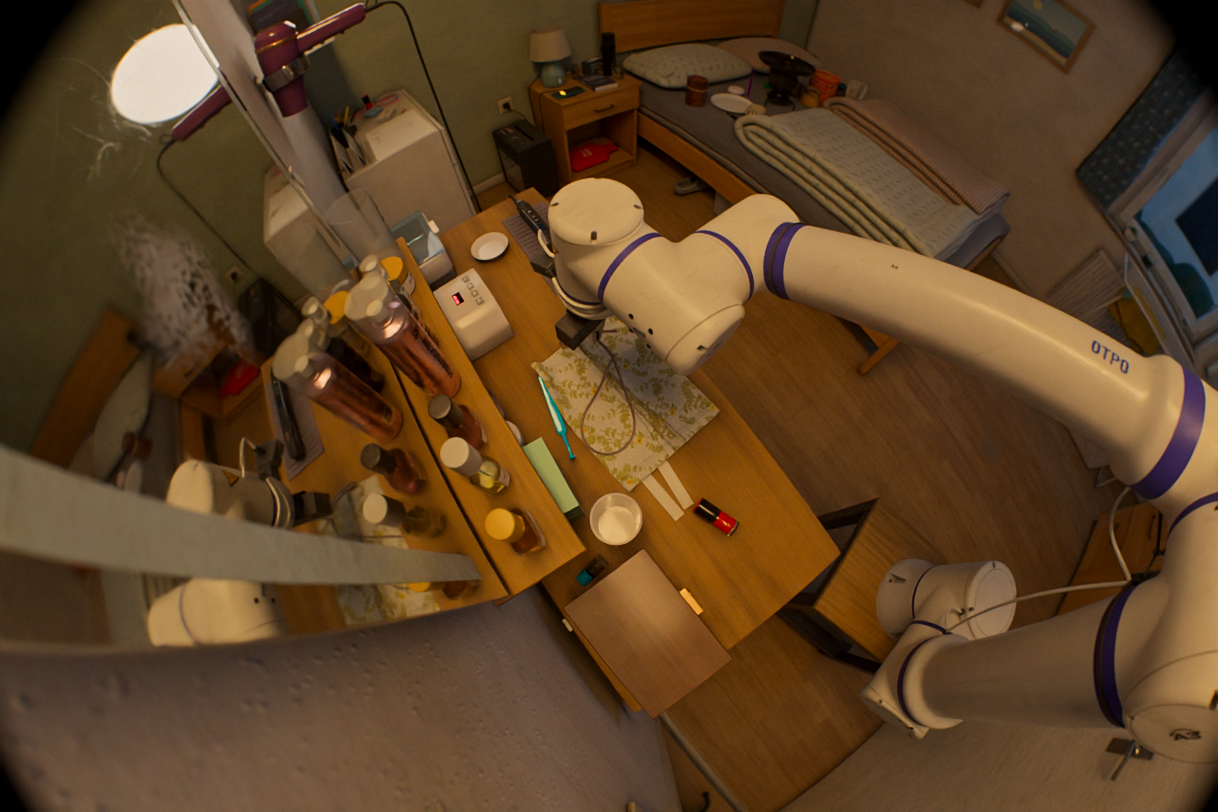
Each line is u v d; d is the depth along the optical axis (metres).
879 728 1.121
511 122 1.691
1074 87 0.608
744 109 1.475
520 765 0.220
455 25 1.056
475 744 0.197
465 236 0.882
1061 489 1.356
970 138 1.460
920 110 1.631
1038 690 0.181
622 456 0.700
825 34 1.733
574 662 0.537
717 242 0.377
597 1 1.228
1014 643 0.250
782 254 0.356
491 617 0.376
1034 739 0.506
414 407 0.482
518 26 1.203
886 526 0.809
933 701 0.378
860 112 1.313
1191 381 0.080
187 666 0.068
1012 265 1.733
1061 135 0.884
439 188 1.215
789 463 1.465
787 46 1.582
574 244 0.371
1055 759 0.392
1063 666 0.160
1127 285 0.738
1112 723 0.090
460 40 1.136
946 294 0.243
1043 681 0.178
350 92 1.063
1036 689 0.184
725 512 0.670
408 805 0.115
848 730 1.134
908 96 1.627
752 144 1.339
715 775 1.116
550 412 0.717
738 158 1.429
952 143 1.601
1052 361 0.180
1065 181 1.040
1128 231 0.790
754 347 1.618
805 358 1.599
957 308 0.237
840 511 1.017
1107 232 0.941
